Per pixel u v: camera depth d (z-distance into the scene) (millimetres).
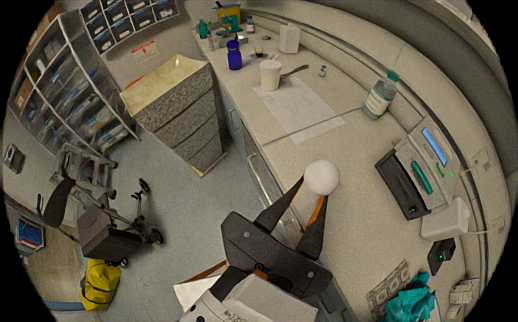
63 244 709
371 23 323
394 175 296
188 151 978
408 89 359
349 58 542
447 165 184
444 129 264
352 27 408
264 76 465
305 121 442
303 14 582
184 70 802
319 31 607
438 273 158
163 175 1338
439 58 175
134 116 510
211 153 1237
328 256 264
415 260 215
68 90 690
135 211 1144
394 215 291
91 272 502
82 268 666
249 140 635
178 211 1170
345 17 401
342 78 583
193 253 1002
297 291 94
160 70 763
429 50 196
